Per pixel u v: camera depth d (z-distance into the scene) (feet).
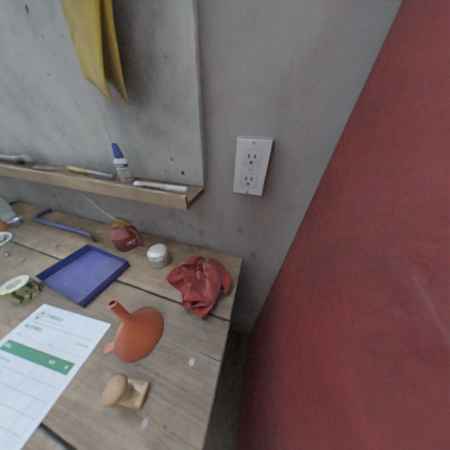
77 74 0.995
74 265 1.487
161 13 0.709
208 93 0.913
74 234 1.889
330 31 0.649
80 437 0.689
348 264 0.541
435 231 0.305
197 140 1.008
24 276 1.202
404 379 0.308
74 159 1.493
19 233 1.877
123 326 0.867
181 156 1.114
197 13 0.736
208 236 1.702
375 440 0.340
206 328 1.067
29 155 1.682
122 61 0.872
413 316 0.314
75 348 0.953
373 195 0.486
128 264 1.470
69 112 1.188
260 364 1.590
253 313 2.515
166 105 0.939
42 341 0.979
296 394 0.728
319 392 0.563
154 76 0.867
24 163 1.509
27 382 0.826
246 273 1.899
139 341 0.897
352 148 0.658
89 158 1.421
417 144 0.376
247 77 0.817
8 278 1.354
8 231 1.904
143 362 0.908
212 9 0.714
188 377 0.860
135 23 0.758
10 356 0.913
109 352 0.943
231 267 1.522
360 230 0.514
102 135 1.221
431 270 0.299
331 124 0.825
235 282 1.380
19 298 1.148
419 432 0.271
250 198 1.250
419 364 0.289
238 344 3.168
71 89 1.070
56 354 0.927
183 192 1.061
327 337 0.579
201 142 1.012
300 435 0.631
